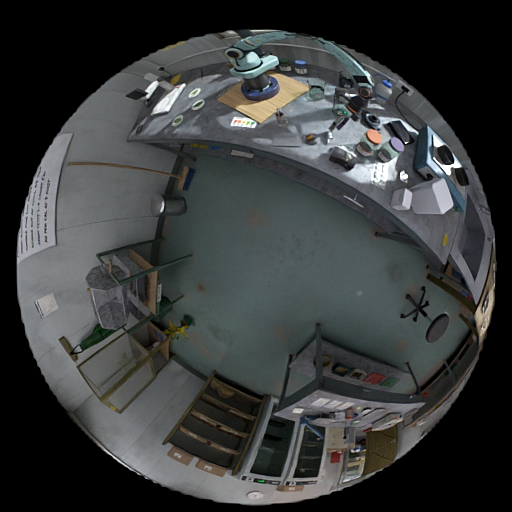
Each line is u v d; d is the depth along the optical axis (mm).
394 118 267
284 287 1609
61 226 532
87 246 886
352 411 758
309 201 1308
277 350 1879
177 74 398
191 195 1616
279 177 1316
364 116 318
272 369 2020
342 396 769
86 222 789
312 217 1342
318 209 1305
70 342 747
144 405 1479
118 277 1039
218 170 1449
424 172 284
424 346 1210
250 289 1728
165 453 834
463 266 317
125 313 1144
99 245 1028
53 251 504
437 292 1032
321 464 862
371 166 405
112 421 802
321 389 808
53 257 515
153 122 575
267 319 1778
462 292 638
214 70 372
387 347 1420
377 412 720
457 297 537
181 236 1806
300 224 1393
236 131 505
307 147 459
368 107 297
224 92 437
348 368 1369
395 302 1275
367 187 439
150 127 591
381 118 298
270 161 1082
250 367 2133
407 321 1260
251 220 1513
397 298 1257
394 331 1346
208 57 264
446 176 200
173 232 1829
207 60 298
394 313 1304
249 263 1646
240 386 2409
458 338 871
